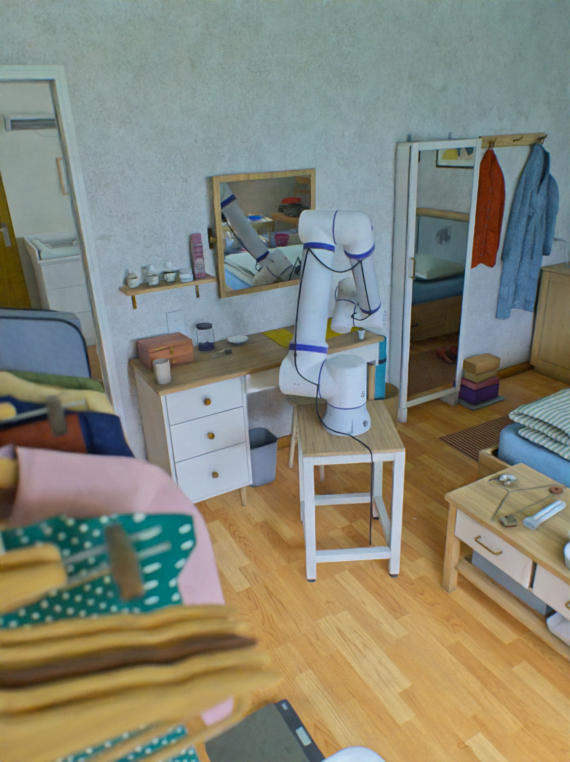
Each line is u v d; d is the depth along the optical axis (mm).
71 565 606
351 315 2754
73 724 386
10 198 5236
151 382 2550
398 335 3529
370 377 3078
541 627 2014
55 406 801
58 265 4962
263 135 2791
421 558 2557
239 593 2408
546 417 2355
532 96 3539
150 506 814
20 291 5398
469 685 1972
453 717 1868
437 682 1987
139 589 524
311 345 2295
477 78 3293
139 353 2750
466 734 1814
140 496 796
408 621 2236
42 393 930
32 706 391
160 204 2661
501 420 3690
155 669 442
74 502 722
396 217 3296
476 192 3374
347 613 2286
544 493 2184
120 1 2317
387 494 3011
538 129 3654
